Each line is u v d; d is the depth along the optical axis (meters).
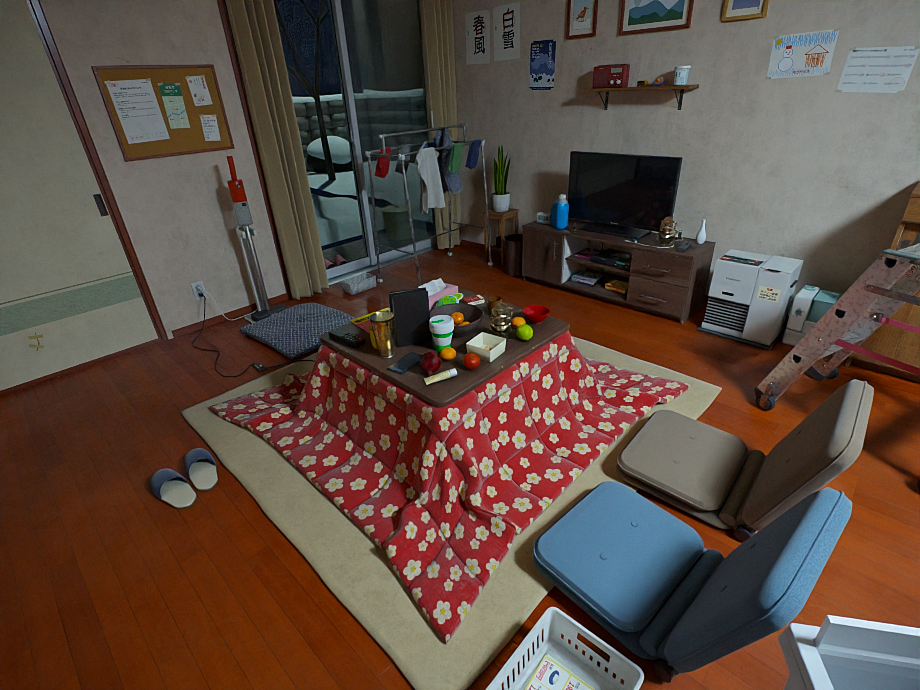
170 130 2.714
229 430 2.172
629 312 3.083
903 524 1.576
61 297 2.606
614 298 3.139
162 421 2.276
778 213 2.694
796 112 2.475
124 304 2.827
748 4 2.443
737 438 1.854
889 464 1.814
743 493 1.633
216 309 3.207
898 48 2.144
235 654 1.310
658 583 1.340
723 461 1.741
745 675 1.206
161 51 2.584
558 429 1.999
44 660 1.320
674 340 2.733
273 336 2.880
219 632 1.366
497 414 1.821
